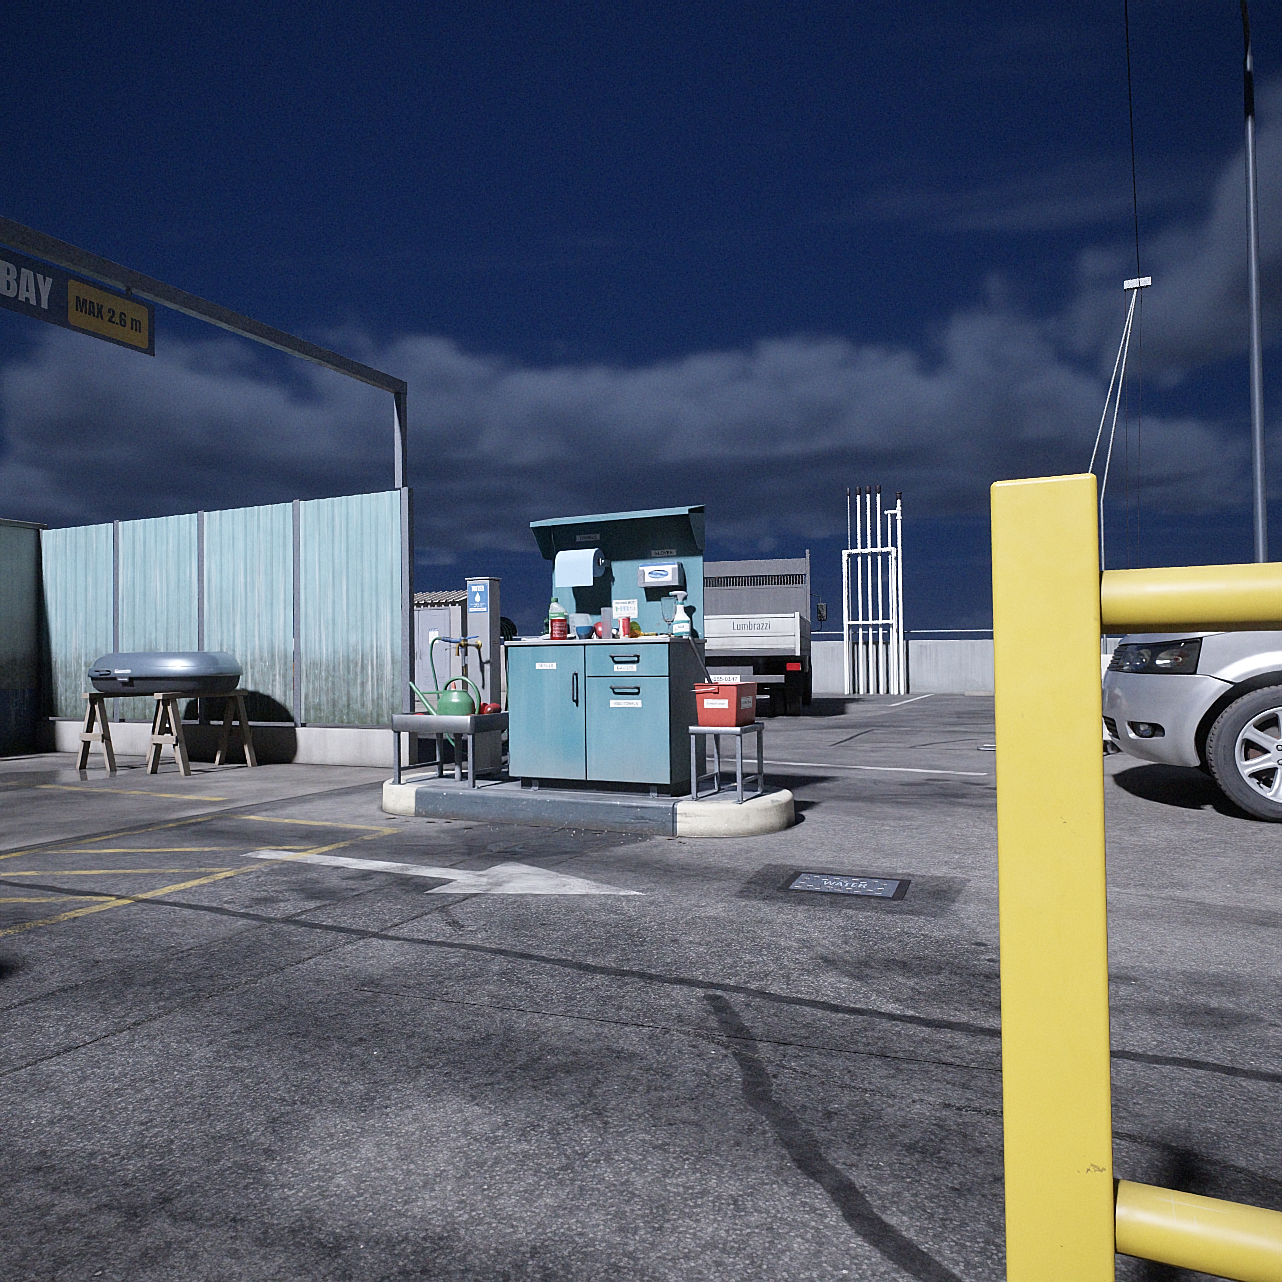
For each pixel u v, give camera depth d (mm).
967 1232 1320
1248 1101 1694
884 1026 2054
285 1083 1816
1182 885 3277
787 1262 1259
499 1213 1379
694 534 4773
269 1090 1787
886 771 6648
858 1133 1598
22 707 9039
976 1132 1596
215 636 8114
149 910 3117
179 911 3099
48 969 2521
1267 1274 606
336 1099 1747
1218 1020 2069
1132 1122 1624
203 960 2574
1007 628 667
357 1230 1342
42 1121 1677
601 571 5078
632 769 4534
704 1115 1668
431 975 2427
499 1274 1242
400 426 7266
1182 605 631
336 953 2628
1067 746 649
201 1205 1409
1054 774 652
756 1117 1658
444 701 5171
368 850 4071
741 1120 1648
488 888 3351
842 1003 2194
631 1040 2001
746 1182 1453
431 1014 2163
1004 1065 665
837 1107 1691
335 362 6615
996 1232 1319
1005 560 668
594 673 4631
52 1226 1361
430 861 3830
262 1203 1413
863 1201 1398
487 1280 1230
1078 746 646
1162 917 2882
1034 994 656
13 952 2675
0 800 5741
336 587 7526
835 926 2830
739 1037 2005
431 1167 1507
